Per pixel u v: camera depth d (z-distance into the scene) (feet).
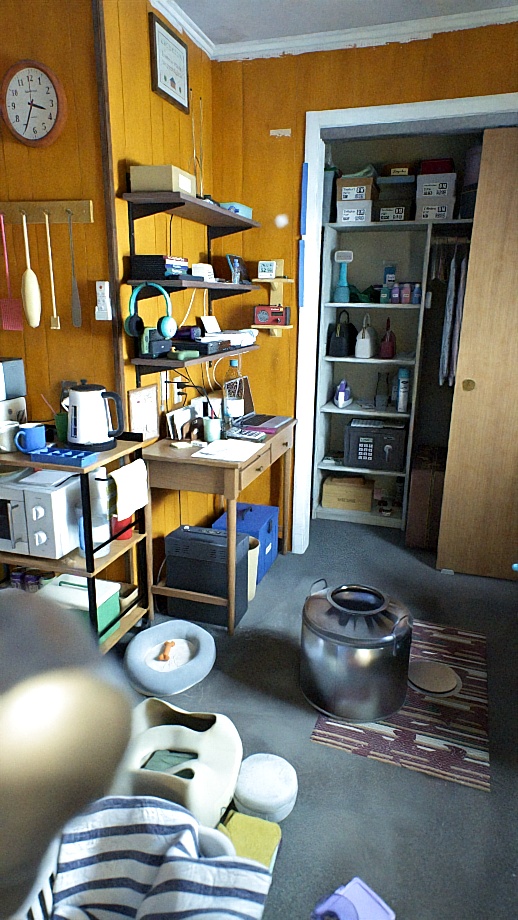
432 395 12.016
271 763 5.419
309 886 4.626
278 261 9.266
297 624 8.201
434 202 10.181
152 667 7.033
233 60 8.781
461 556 9.664
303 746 6.005
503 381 8.802
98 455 6.638
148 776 4.603
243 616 8.384
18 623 0.739
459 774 5.691
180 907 3.582
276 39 8.452
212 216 8.023
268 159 8.972
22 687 0.633
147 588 7.764
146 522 7.823
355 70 8.342
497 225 8.322
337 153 11.428
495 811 5.322
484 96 7.926
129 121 6.926
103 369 7.275
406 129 8.345
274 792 5.113
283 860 4.825
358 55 8.280
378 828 5.122
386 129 8.419
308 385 9.652
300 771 5.696
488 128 8.173
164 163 7.795
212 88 8.966
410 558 10.338
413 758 5.867
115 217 6.782
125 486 6.545
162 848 4.014
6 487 6.615
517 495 9.155
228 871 3.712
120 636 7.202
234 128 9.010
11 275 7.331
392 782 5.595
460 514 9.495
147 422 7.915
